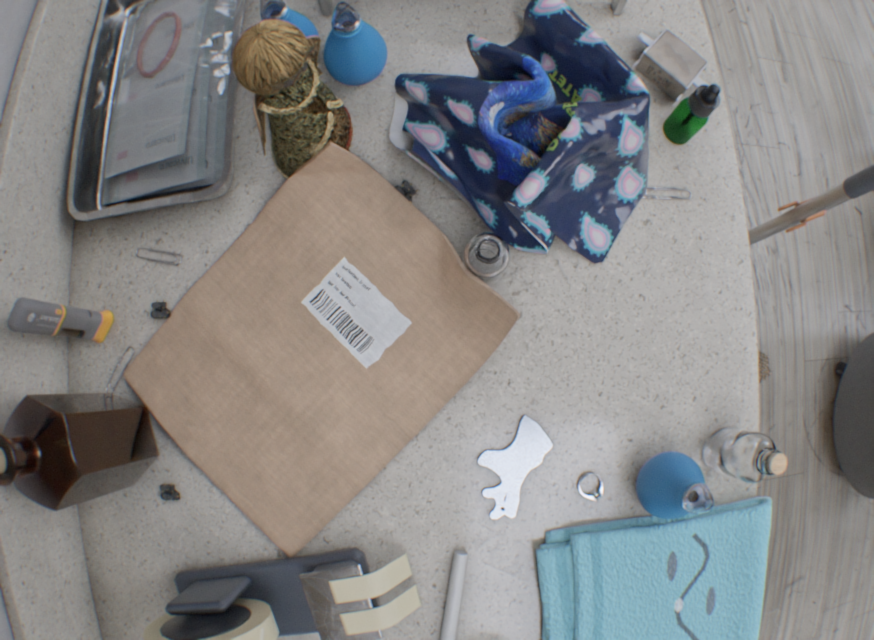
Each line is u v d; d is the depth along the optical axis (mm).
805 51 1453
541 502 451
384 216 464
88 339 444
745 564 418
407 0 491
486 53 418
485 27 488
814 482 1335
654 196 471
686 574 423
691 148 476
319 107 416
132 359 463
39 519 383
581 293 465
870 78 1448
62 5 391
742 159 1417
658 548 422
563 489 452
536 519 449
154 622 368
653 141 477
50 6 372
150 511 451
